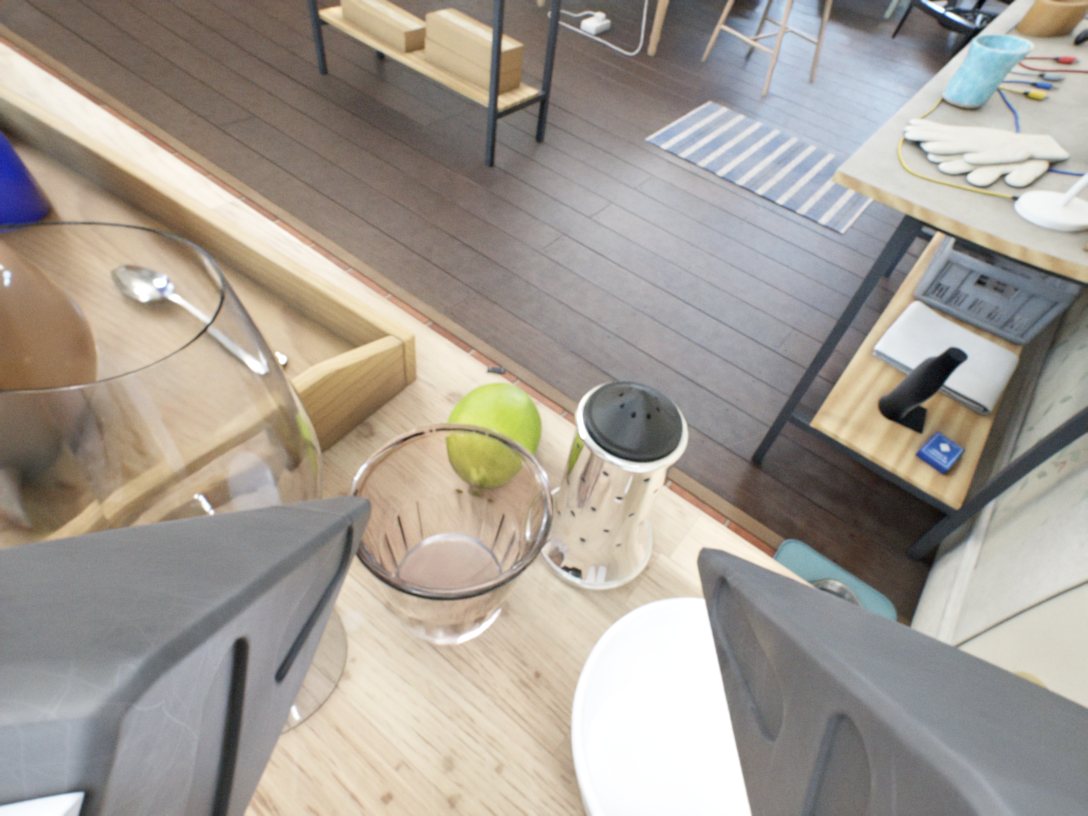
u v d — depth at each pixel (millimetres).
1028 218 1055
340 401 381
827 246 2372
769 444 1573
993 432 1731
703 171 2616
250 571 58
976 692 58
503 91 2320
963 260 1706
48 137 510
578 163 2511
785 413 1491
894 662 62
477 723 308
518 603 349
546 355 1778
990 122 1301
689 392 1765
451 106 2664
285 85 2561
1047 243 1011
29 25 2447
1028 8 1757
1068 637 940
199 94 2406
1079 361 1591
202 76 2492
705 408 1734
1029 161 1174
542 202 2290
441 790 288
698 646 309
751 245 2303
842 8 4310
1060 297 1644
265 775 284
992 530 1370
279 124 2365
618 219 2291
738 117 2997
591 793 234
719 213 2418
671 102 3012
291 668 69
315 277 433
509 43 2251
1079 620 943
